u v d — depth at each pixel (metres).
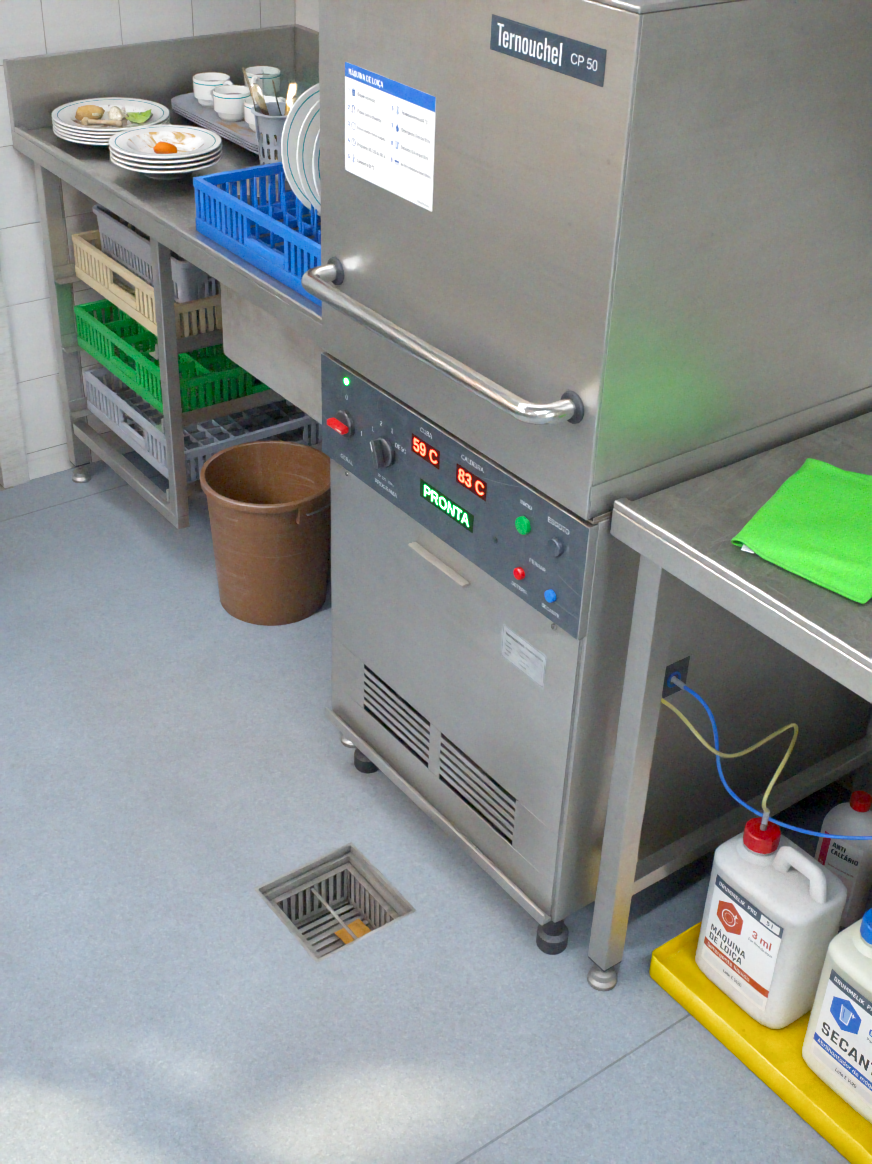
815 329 1.936
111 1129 2.035
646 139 1.584
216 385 3.074
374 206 2.005
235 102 3.129
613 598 1.930
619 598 1.939
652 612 1.876
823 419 2.048
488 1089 2.112
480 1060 2.155
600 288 1.672
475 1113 2.077
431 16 1.775
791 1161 2.027
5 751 2.715
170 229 2.641
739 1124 2.075
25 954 2.299
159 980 2.264
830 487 1.866
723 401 1.887
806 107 1.719
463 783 2.326
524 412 1.751
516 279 1.795
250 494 3.179
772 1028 2.194
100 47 3.187
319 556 3.057
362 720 2.558
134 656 2.981
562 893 2.204
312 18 3.381
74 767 2.683
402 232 1.968
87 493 3.540
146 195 2.798
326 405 2.293
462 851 2.528
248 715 2.829
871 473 1.932
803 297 1.888
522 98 1.683
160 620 3.093
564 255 1.706
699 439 1.894
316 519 2.988
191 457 3.119
